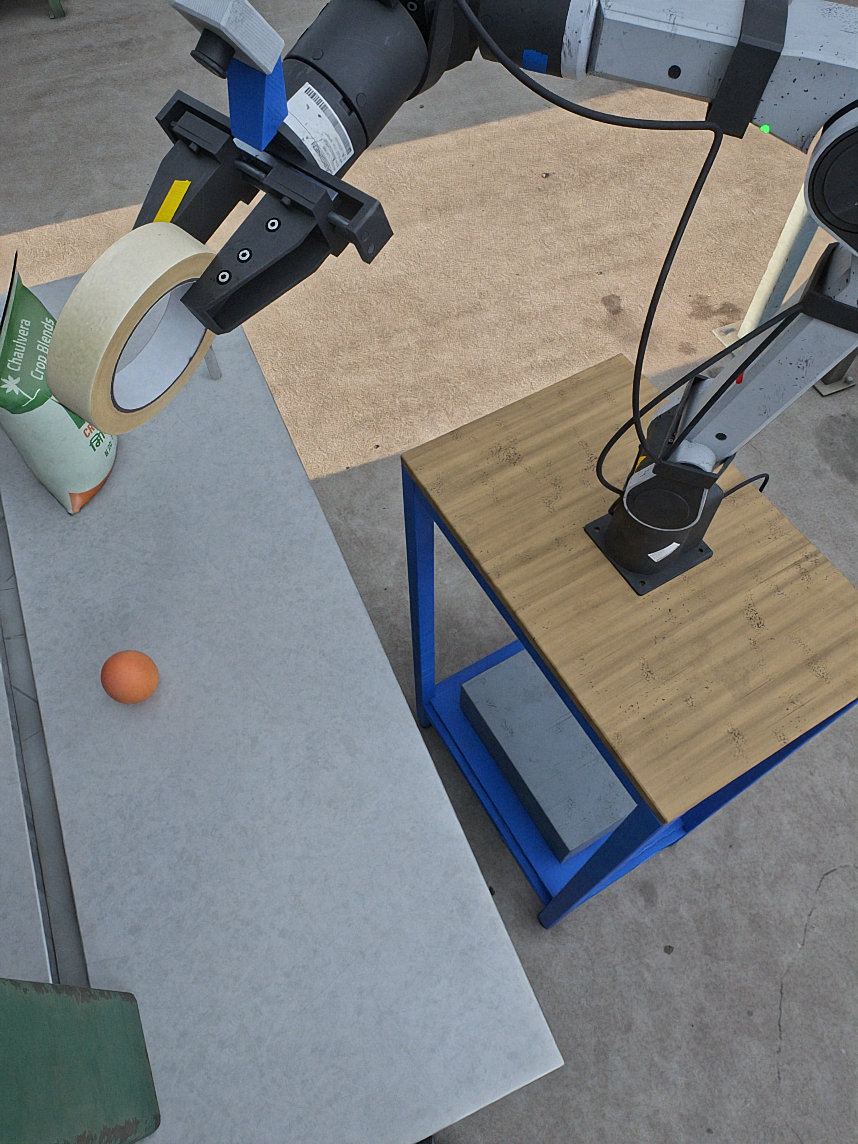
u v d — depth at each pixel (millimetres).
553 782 1189
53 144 2491
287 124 381
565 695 695
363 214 373
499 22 391
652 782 631
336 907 591
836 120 366
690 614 709
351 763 647
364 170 2412
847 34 361
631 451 806
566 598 718
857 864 1364
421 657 1197
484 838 1389
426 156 2448
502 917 1323
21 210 2318
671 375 1963
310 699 676
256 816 626
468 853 610
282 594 730
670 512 619
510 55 406
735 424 547
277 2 2963
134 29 2863
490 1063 539
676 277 2152
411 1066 538
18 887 599
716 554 741
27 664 707
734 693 669
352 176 2397
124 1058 495
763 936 1306
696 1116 1180
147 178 2396
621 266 2177
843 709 777
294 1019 553
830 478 1795
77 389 365
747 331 1981
